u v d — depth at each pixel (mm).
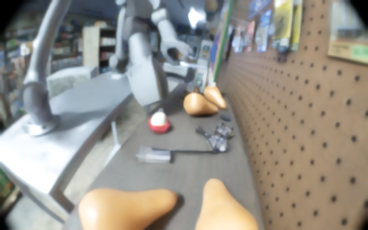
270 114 220
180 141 287
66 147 200
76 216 109
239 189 197
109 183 168
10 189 391
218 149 270
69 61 2603
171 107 430
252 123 298
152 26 7604
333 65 77
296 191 110
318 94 104
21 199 466
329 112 86
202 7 3334
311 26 100
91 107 351
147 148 231
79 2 2232
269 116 223
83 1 2256
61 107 320
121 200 102
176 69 1890
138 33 304
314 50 105
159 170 211
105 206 86
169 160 224
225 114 432
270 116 219
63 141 210
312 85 115
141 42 308
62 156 180
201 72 583
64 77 856
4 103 1011
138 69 315
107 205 88
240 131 371
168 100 478
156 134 294
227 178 216
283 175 145
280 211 123
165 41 477
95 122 291
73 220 102
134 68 320
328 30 72
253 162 247
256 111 287
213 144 268
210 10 2334
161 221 139
